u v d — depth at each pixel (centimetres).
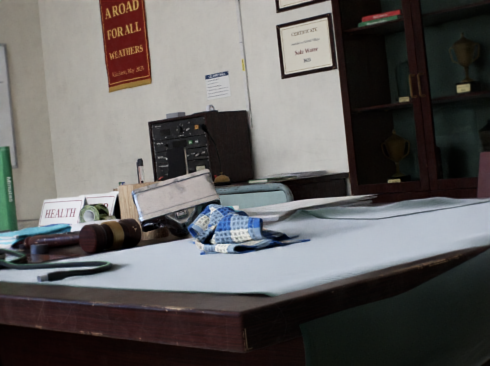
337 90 505.3
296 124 528.8
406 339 92.7
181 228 159.0
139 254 140.8
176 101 601.4
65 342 198.6
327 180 489.6
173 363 172.6
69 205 234.7
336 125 507.9
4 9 688.5
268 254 121.9
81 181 685.9
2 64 683.0
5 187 233.4
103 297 96.5
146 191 160.3
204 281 100.8
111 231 153.9
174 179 161.2
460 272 100.1
